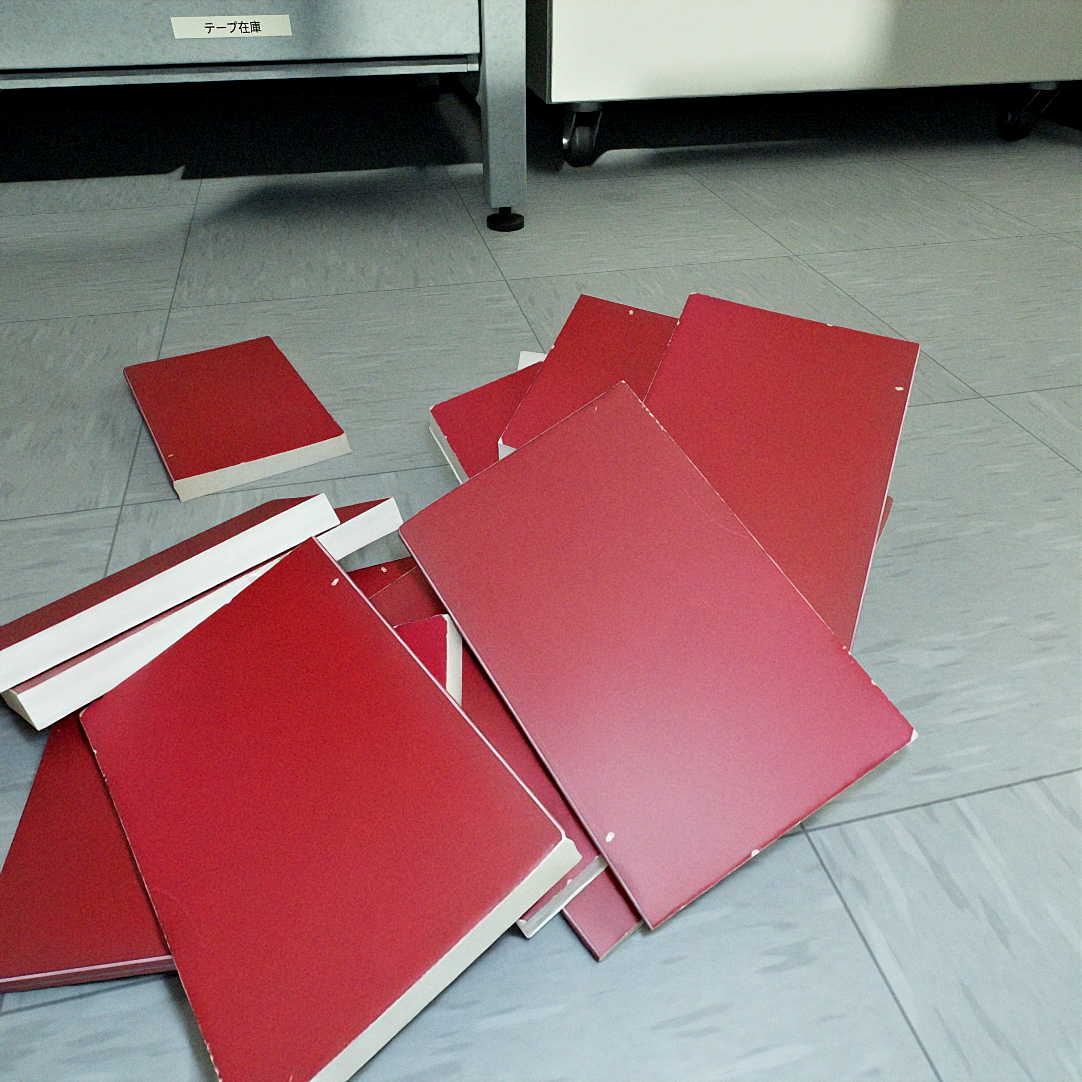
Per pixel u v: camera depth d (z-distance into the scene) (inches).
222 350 26.52
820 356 15.86
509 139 34.86
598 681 12.31
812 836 14.05
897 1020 11.81
